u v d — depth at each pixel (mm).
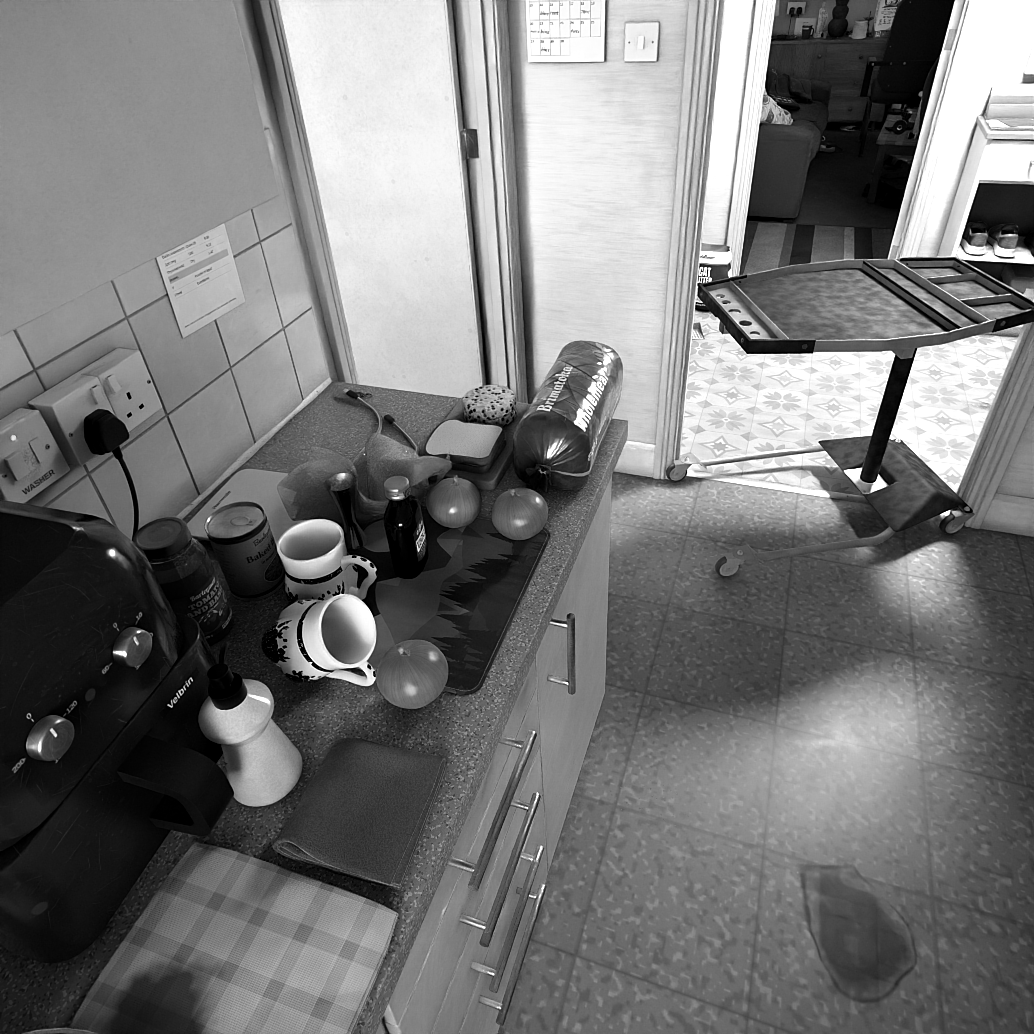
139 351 955
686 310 2260
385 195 2213
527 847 1199
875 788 1687
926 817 1627
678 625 2105
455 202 2165
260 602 971
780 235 4552
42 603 553
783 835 1613
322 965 613
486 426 1201
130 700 623
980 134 3075
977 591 2147
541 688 1099
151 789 621
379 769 753
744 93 3407
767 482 2603
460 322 2407
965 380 3084
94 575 583
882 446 2319
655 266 2210
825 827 1622
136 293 981
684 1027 1344
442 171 2120
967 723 1807
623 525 2465
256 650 906
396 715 819
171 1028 583
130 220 606
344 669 875
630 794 1707
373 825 706
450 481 1042
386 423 1310
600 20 1867
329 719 820
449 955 874
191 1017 589
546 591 959
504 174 2120
